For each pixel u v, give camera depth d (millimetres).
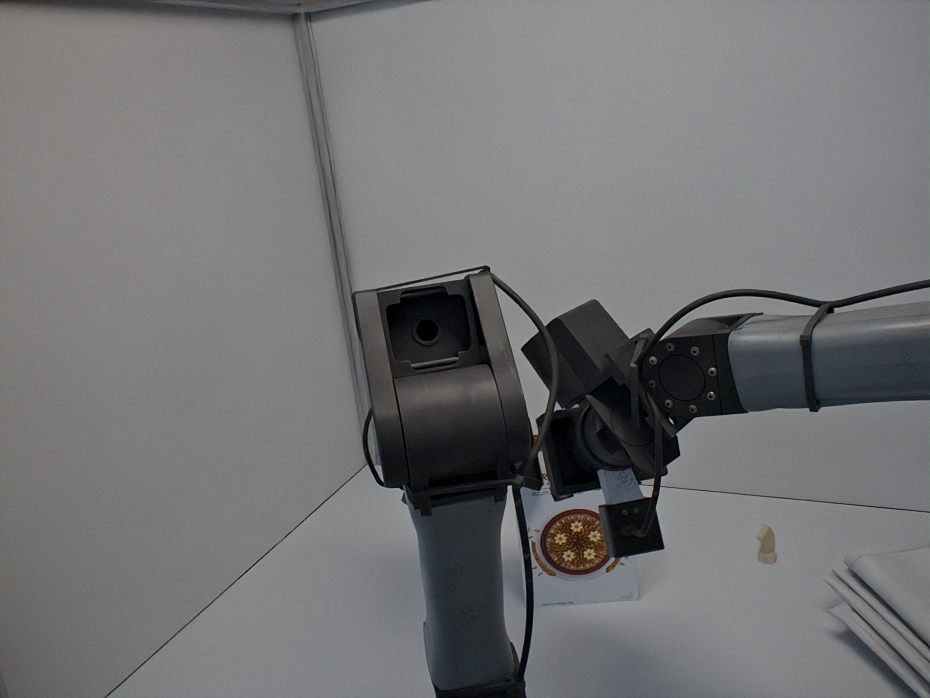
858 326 462
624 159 1032
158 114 918
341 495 1253
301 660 882
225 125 1020
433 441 437
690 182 1008
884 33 877
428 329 638
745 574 936
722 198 998
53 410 799
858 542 971
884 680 757
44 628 795
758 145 963
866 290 965
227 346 1030
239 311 1050
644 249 1059
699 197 1009
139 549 903
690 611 883
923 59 870
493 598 526
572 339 586
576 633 870
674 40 964
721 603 890
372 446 1333
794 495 1082
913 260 934
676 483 1148
